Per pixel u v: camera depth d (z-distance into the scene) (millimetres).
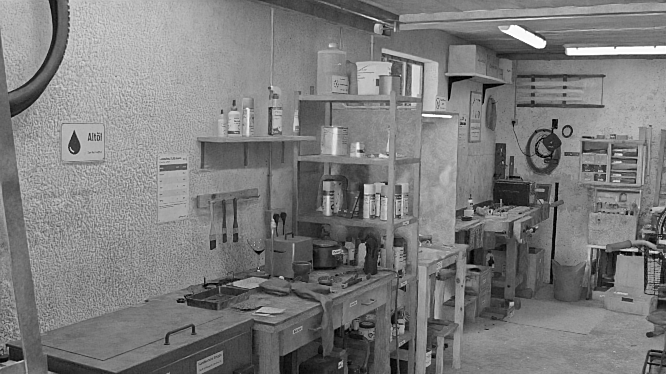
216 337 2532
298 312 2878
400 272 4000
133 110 2907
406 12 2777
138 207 2965
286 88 3930
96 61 2714
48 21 2504
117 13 2794
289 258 3456
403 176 4161
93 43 2695
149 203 3023
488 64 6452
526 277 6877
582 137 7124
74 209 2661
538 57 7348
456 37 6399
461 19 2670
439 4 2523
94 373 2146
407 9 2704
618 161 6979
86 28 2660
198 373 2460
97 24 2706
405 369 4323
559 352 5205
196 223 3312
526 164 7592
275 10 3785
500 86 7670
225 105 3449
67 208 2632
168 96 3087
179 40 3126
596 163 7060
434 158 4851
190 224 3272
